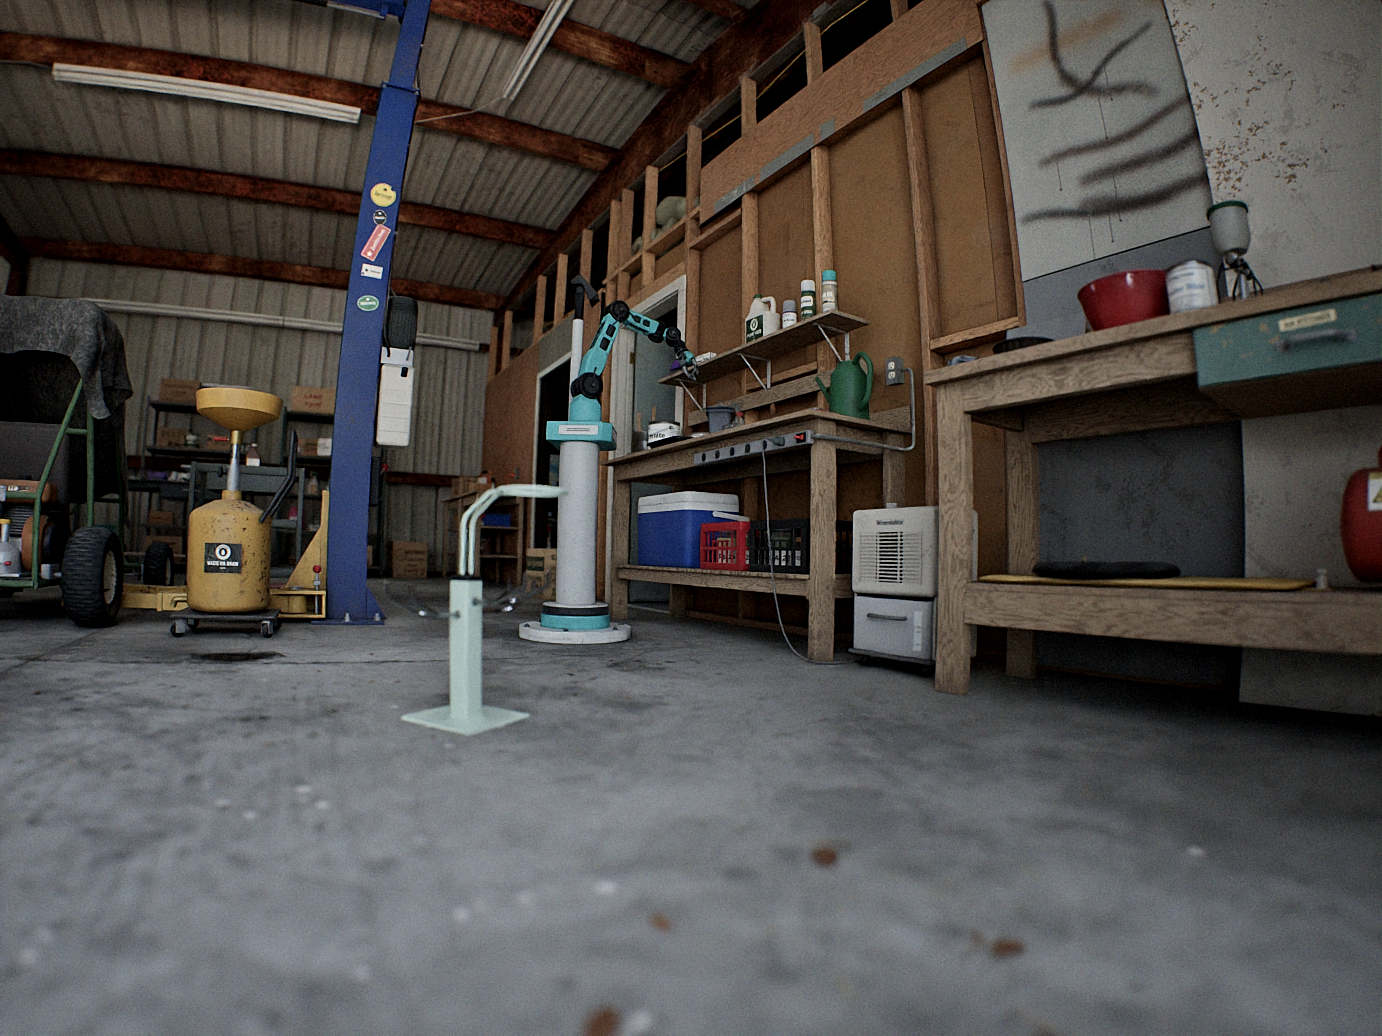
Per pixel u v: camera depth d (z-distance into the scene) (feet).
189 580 7.140
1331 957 1.316
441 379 27.000
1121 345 4.356
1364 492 3.082
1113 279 4.481
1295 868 1.864
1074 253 6.287
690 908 2.076
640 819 2.871
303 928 1.711
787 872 2.350
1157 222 5.465
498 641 8.525
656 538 11.159
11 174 14.470
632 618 12.201
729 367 11.466
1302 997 1.196
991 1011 1.433
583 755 3.817
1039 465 6.701
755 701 5.414
